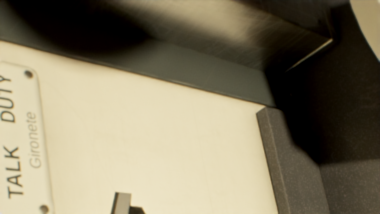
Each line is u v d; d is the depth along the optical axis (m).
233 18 0.503
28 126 0.360
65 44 0.439
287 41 0.555
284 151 0.561
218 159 0.518
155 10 0.471
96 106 0.446
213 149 0.518
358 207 0.556
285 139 0.568
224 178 0.515
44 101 0.416
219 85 0.545
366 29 0.436
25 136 0.357
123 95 0.468
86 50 0.451
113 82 0.465
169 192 0.467
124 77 0.475
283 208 0.542
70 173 0.411
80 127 0.430
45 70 0.425
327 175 0.584
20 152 0.351
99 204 0.418
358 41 0.565
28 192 0.346
